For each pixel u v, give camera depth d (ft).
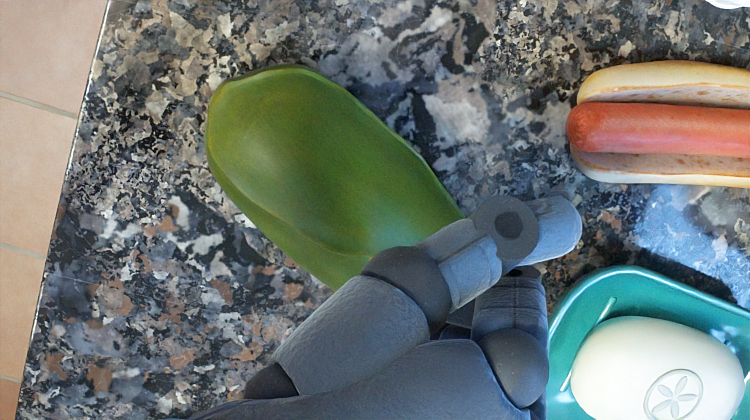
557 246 0.630
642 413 1.046
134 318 1.043
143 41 0.926
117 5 0.909
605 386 1.030
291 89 0.811
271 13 0.933
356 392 0.496
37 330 1.033
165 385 1.081
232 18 0.930
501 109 1.004
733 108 0.993
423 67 0.975
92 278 1.017
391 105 0.987
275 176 0.801
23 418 1.075
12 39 3.673
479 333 0.575
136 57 0.931
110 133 0.958
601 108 0.904
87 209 0.986
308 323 0.540
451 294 0.578
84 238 0.998
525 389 0.533
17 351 4.213
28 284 4.092
